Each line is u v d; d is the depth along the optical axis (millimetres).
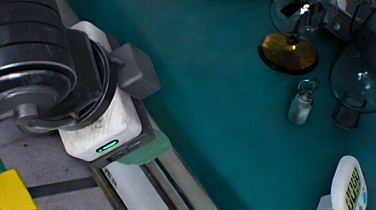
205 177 812
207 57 876
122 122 505
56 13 452
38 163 1492
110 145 522
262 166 770
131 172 1186
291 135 807
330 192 759
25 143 1523
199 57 874
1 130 1538
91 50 503
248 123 810
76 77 452
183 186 856
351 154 799
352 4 880
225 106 824
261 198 745
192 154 822
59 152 1519
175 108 830
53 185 1168
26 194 1120
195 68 860
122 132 511
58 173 1482
